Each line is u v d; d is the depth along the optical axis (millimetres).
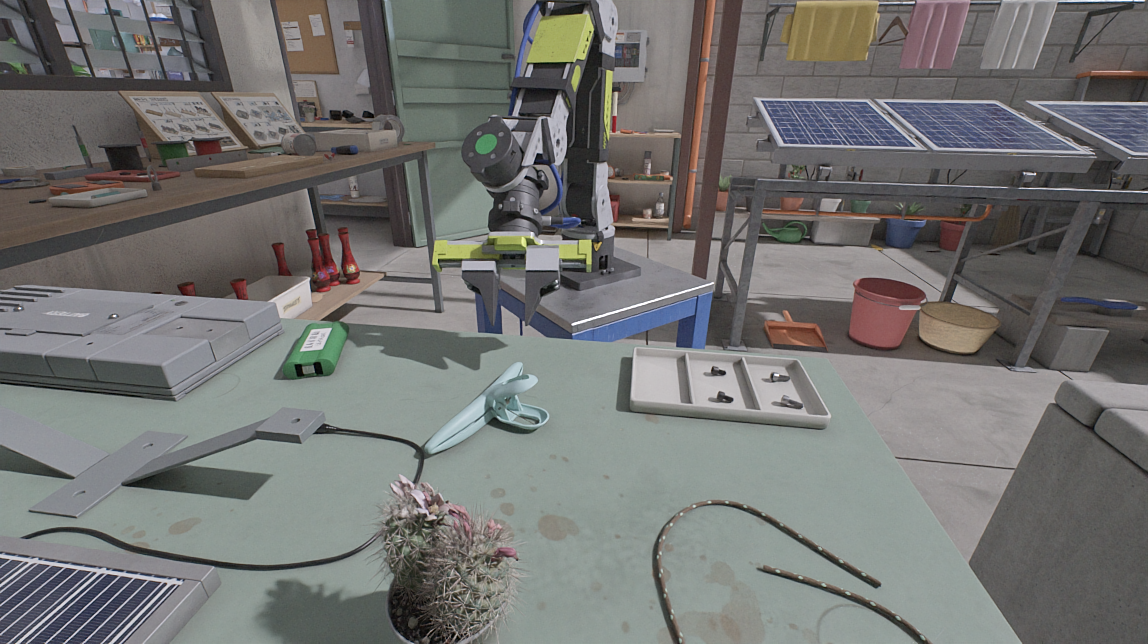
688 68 3616
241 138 1888
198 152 1510
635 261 954
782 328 2415
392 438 462
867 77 3563
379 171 4366
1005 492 549
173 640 292
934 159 1829
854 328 2293
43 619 287
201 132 1670
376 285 2918
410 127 3353
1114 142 1830
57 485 405
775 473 428
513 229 558
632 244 3796
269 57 2164
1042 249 3805
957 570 342
